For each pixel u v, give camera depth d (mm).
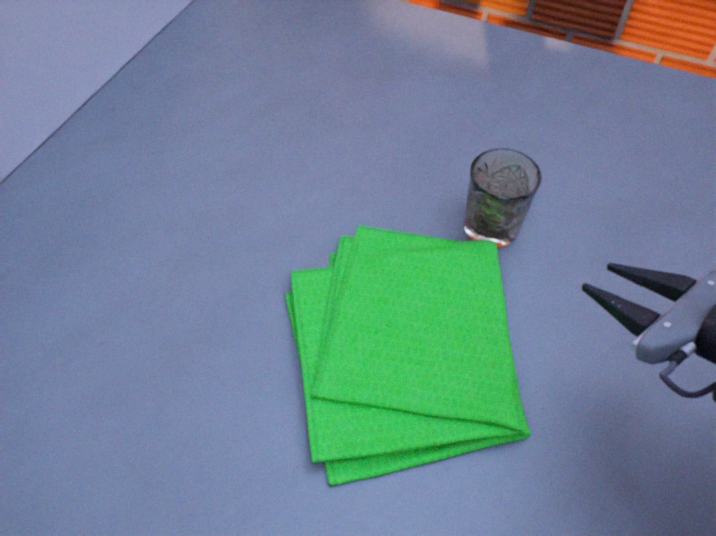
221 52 1102
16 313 794
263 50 1106
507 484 673
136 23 1073
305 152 960
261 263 840
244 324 785
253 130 988
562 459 688
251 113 1011
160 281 822
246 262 840
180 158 952
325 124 996
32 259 842
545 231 873
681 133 987
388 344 737
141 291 813
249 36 1129
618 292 815
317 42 1119
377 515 654
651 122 1001
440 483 673
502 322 751
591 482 674
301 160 950
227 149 963
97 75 1029
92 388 735
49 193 910
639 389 736
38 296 808
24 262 839
